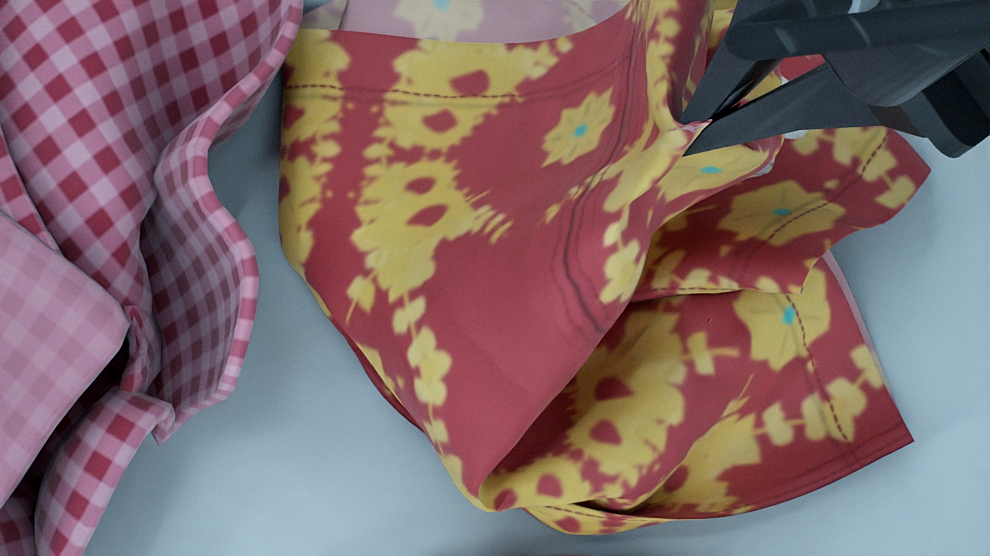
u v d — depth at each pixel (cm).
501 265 59.6
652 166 56.1
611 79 62.5
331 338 67.7
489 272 59.8
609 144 60.6
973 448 66.4
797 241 63.2
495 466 62.4
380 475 67.2
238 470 67.4
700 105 55.1
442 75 66.3
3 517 64.3
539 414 60.2
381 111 66.1
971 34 35.7
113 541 67.4
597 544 66.7
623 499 63.5
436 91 66.1
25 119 64.7
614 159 59.4
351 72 66.6
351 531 67.1
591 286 57.6
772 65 55.6
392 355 62.2
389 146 65.6
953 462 66.4
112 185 64.4
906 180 66.0
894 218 67.2
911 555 66.2
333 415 67.5
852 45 36.5
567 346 58.5
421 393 61.3
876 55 41.9
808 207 64.9
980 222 67.0
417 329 61.2
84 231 64.2
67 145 64.4
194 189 63.4
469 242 61.3
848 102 52.2
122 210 64.4
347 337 67.4
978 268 66.9
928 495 66.4
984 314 66.8
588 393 63.9
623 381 63.5
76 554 62.6
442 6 66.9
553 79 64.7
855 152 66.4
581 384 64.3
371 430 67.4
